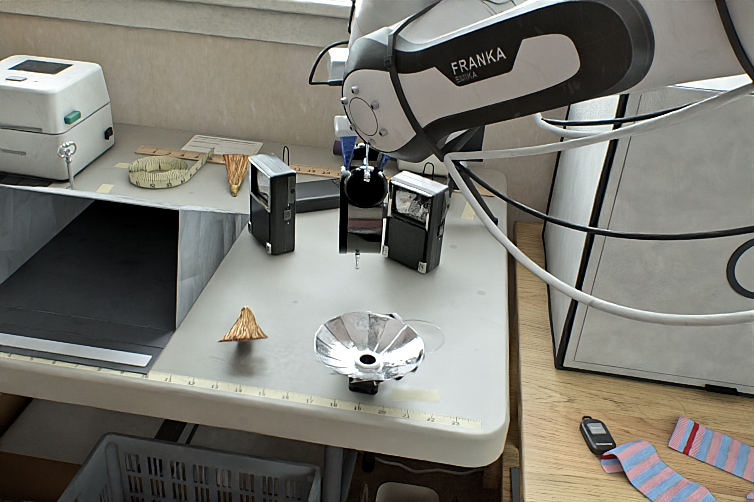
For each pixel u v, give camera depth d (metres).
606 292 0.922
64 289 0.904
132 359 0.795
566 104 0.419
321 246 1.044
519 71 0.424
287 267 0.988
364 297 0.938
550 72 0.411
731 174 0.826
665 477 0.837
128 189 1.157
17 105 1.105
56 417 1.654
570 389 0.964
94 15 1.312
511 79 0.431
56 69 1.181
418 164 1.262
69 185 1.155
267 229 0.999
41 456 1.549
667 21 0.369
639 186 0.849
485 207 1.123
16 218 0.919
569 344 0.967
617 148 0.831
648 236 0.374
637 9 0.370
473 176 0.496
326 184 1.172
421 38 0.501
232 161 1.215
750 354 0.934
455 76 0.459
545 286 1.182
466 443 0.738
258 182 1.018
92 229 1.036
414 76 0.485
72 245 0.995
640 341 0.949
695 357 0.948
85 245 0.997
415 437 0.745
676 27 0.369
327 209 1.145
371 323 0.820
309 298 0.928
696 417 0.933
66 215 1.038
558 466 0.843
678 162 0.828
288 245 1.014
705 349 0.940
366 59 0.513
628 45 0.375
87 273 0.938
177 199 1.139
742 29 0.355
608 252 0.895
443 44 0.458
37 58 1.226
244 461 1.357
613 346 0.959
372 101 0.516
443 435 0.739
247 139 1.371
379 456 1.700
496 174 1.310
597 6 0.375
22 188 0.827
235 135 1.399
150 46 1.339
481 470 1.678
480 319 0.914
